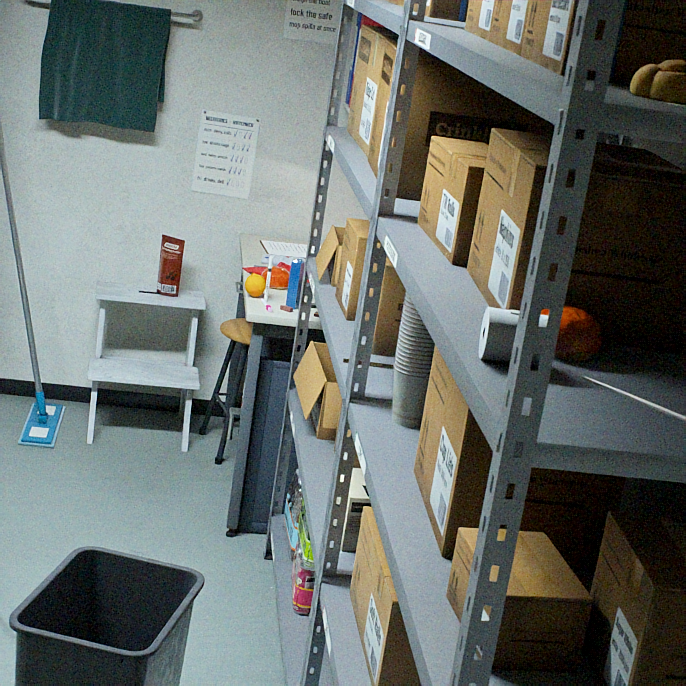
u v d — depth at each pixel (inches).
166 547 161.07
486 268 81.45
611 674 66.92
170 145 194.08
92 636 116.23
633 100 56.78
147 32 185.76
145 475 180.89
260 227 198.80
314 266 148.23
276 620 147.80
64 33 184.70
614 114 53.81
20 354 201.31
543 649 68.67
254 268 177.25
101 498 171.78
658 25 64.33
